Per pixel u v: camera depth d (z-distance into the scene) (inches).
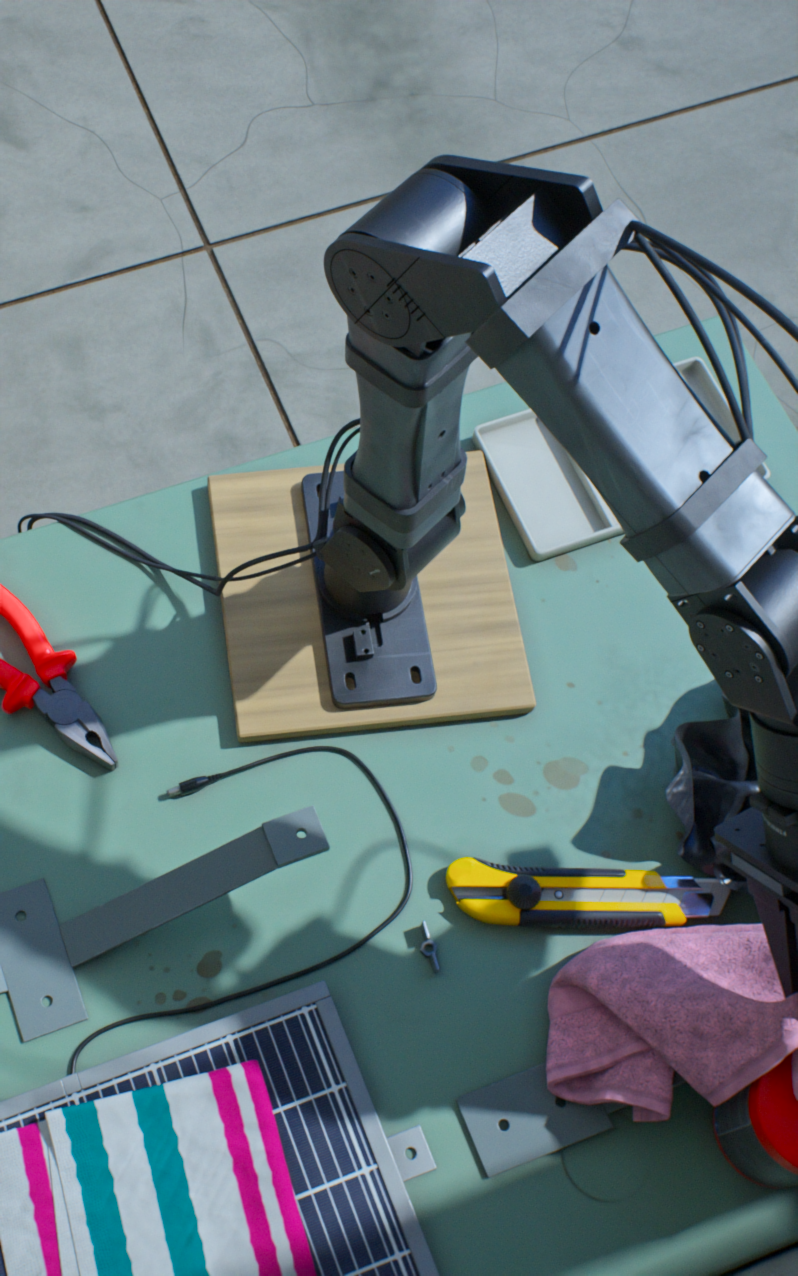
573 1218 36.65
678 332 48.14
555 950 39.48
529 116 90.93
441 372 31.56
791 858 31.78
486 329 27.34
